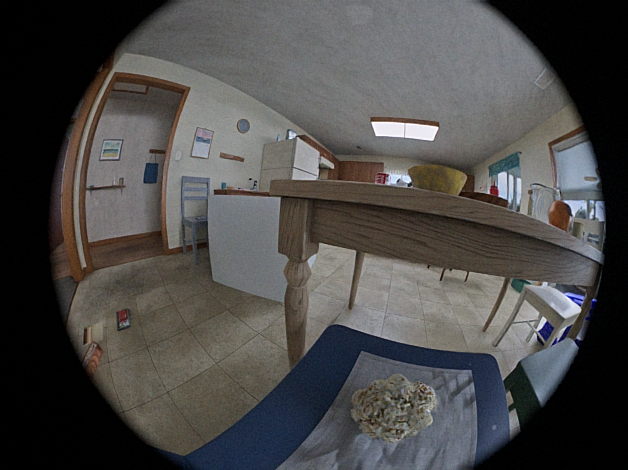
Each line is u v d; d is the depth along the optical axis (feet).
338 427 0.314
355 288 3.328
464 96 3.443
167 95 3.416
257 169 8.123
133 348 0.704
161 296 2.243
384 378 0.584
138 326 1.151
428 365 0.616
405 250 0.772
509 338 1.425
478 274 5.509
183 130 3.809
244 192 6.293
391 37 2.129
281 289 3.399
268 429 0.263
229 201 3.217
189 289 2.945
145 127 3.599
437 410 0.294
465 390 0.334
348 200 0.741
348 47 2.985
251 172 7.792
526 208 3.695
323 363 0.702
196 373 1.115
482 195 1.232
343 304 3.647
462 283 4.721
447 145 8.619
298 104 7.277
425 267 6.523
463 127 5.677
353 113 7.871
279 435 0.245
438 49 1.871
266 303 3.293
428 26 1.140
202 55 2.171
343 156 16.873
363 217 0.849
